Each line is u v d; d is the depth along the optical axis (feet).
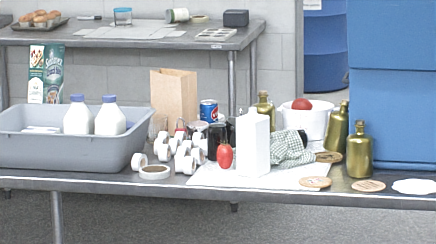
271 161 11.727
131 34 19.371
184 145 12.146
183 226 18.766
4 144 11.837
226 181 11.340
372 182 11.197
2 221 19.153
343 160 11.999
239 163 11.444
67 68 21.667
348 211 19.309
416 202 10.791
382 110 11.484
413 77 11.330
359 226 18.584
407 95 11.388
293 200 11.061
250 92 20.658
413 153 11.523
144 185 11.372
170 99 12.946
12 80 21.986
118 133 11.747
